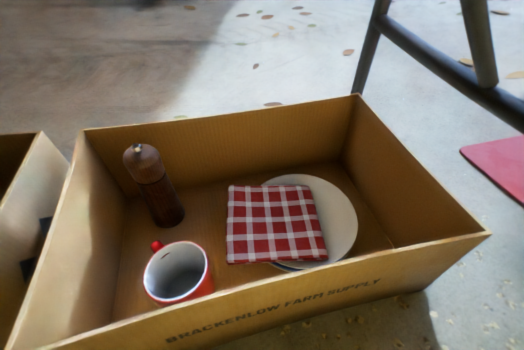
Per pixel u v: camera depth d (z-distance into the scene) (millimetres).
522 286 458
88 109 751
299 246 441
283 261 434
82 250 363
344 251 446
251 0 1318
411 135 695
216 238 495
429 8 1216
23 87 803
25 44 958
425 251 318
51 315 295
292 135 540
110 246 441
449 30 1075
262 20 1176
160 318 267
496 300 442
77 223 363
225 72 901
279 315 367
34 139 413
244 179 590
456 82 351
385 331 408
